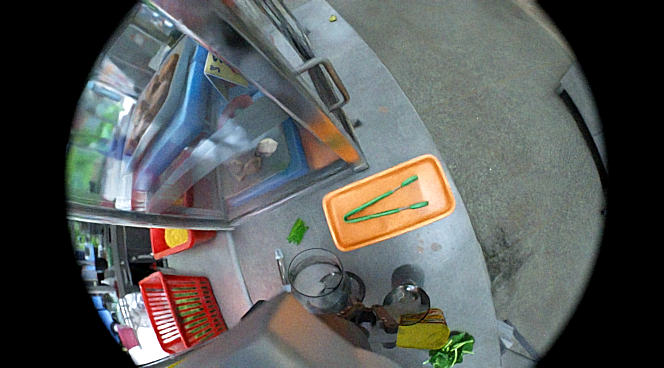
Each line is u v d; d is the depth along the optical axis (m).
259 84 0.143
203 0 0.061
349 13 1.450
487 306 0.292
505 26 0.916
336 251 0.432
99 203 0.185
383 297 0.378
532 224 0.748
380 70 0.473
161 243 0.575
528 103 0.832
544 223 0.714
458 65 1.041
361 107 0.472
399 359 0.329
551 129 0.750
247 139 0.229
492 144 0.910
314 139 0.477
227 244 0.548
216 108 0.637
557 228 0.666
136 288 0.908
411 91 1.130
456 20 1.082
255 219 0.522
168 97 0.175
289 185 0.464
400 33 1.230
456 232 0.353
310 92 0.185
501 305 0.725
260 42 0.109
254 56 0.116
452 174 0.976
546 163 0.753
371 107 0.463
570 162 0.670
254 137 0.231
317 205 0.466
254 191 0.466
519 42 0.865
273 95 0.160
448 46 1.082
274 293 0.466
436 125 1.046
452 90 1.038
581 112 0.552
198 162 0.227
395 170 0.404
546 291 0.614
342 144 0.296
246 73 0.127
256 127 0.216
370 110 0.463
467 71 1.014
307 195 0.480
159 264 1.301
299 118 0.205
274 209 0.505
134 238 1.095
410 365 0.316
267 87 0.149
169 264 0.677
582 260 0.525
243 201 0.488
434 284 0.348
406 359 0.324
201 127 0.222
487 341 0.267
